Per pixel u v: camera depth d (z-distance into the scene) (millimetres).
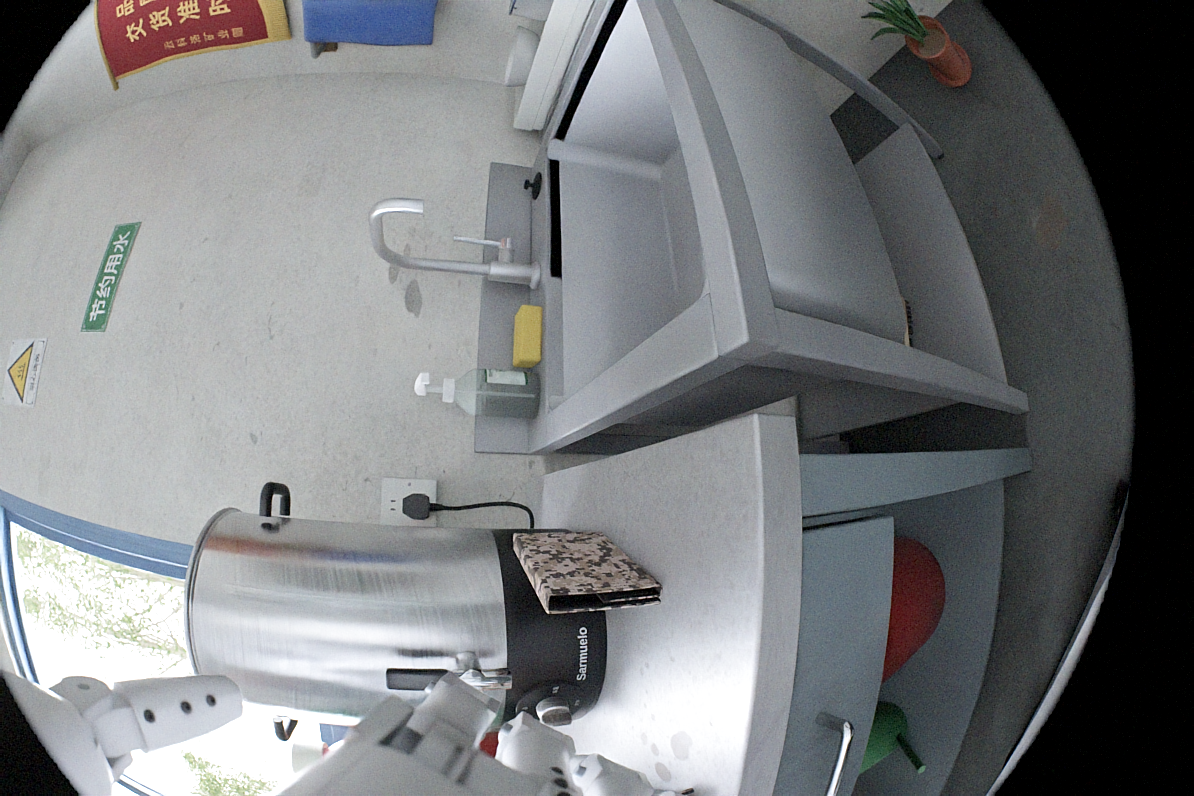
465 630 352
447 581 377
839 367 280
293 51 741
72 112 540
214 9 511
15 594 414
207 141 723
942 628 455
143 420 592
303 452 666
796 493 220
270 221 728
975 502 449
